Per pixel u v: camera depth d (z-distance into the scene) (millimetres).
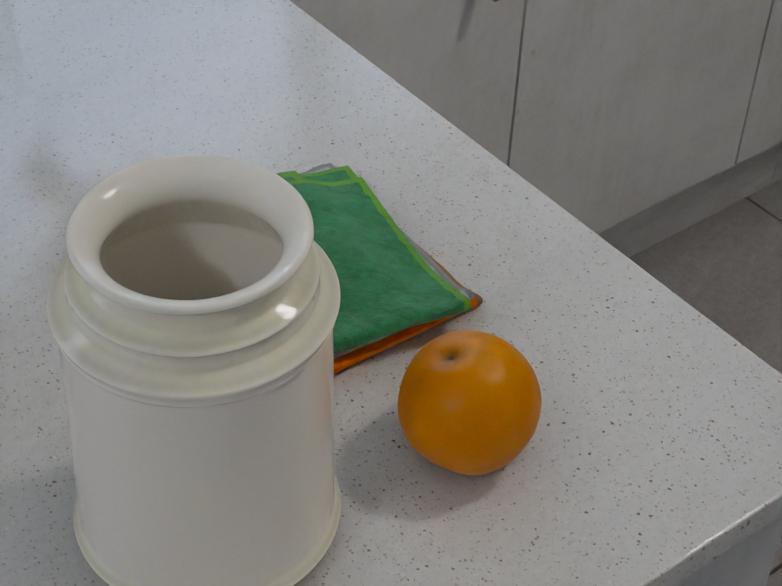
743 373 834
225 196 657
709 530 751
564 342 847
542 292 877
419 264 875
